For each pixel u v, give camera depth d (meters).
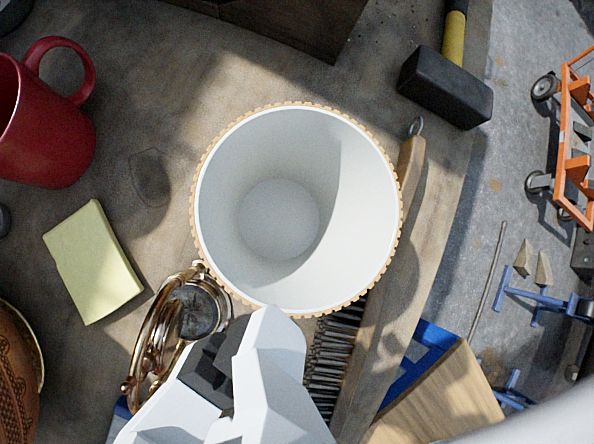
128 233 0.212
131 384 0.092
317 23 0.197
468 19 0.282
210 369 0.069
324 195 0.213
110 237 0.199
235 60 0.230
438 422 0.389
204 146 0.224
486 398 0.408
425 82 0.222
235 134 0.124
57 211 0.200
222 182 0.150
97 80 0.208
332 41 0.212
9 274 0.189
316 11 0.184
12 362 0.129
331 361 0.211
